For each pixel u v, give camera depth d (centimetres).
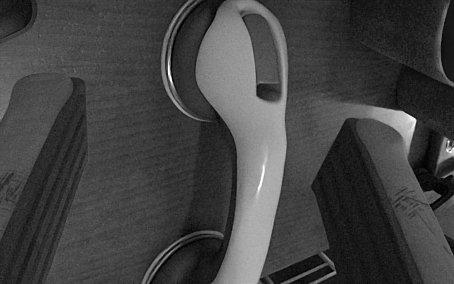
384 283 7.3
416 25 30.0
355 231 8.4
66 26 23.7
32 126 7.2
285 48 27.9
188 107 29.1
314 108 38.6
